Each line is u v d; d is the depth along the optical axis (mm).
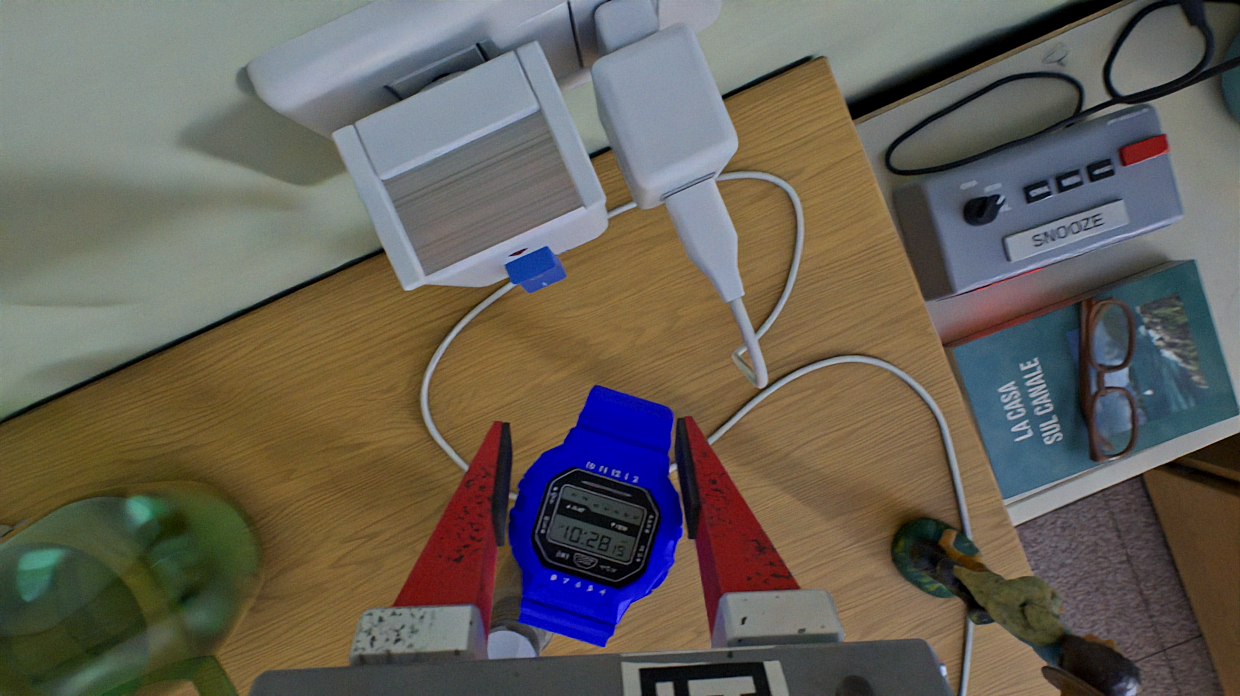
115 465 360
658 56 156
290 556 364
